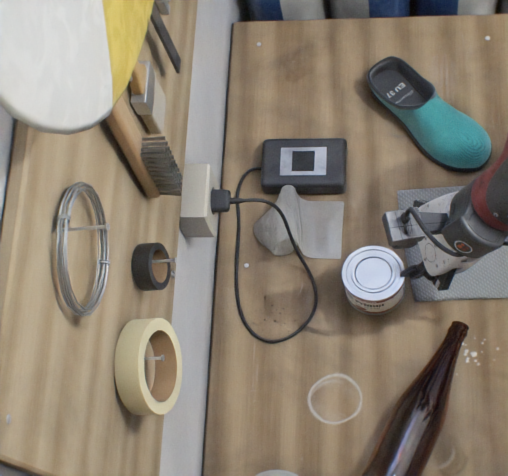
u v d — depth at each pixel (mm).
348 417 1579
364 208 1695
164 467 1350
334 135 1748
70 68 633
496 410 1556
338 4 1877
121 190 1089
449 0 1811
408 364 1596
